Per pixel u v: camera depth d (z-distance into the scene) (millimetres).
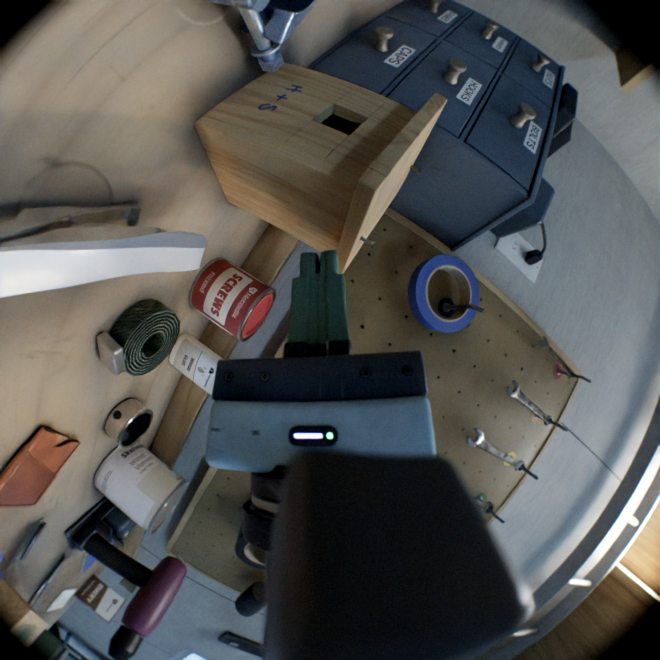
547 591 335
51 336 118
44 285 62
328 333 118
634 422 371
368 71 172
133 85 76
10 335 84
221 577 390
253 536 67
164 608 194
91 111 67
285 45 133
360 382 95
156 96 93
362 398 92
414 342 363
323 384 96
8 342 84
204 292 276
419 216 331
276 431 88
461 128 171
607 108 252
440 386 364
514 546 392
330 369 99
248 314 273
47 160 63
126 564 218
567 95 153
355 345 366
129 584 199
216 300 275
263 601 315
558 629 347
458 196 241
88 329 153
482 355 360
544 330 378
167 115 110
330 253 146
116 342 171
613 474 377
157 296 225
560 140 203
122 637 123
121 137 94
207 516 384
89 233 78
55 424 145
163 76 85
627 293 364
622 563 329
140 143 108
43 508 141
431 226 335
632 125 227
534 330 354
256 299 277
